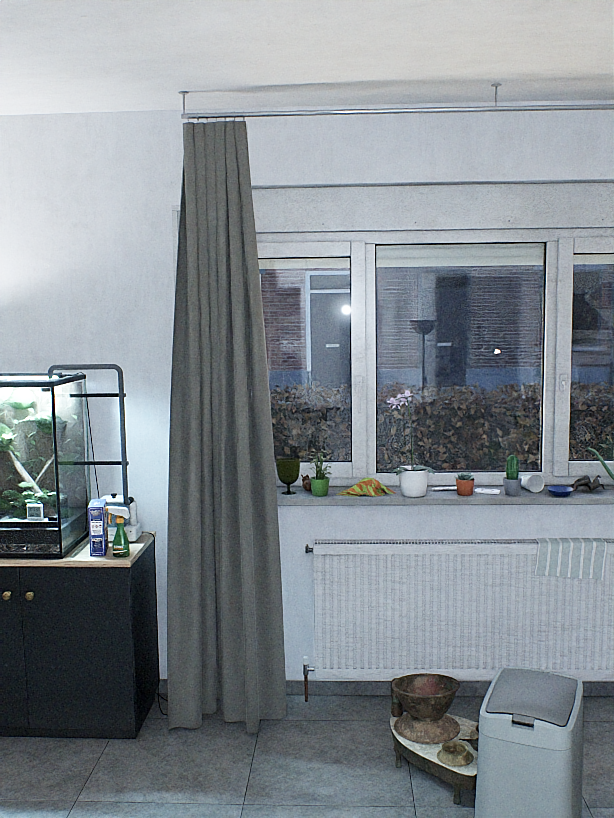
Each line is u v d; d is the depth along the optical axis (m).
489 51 2.671
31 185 3.447
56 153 3.426
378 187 3.453
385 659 3.519
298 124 3.368
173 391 3.230
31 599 3.147
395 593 3.476
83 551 3.261
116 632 3.177
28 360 3.539
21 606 3.187
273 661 3.359
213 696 3.440
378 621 3.499
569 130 3.323
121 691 3.206
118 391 3.537
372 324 3.548
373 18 2.358
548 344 3.524
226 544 3.280
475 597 3.463
